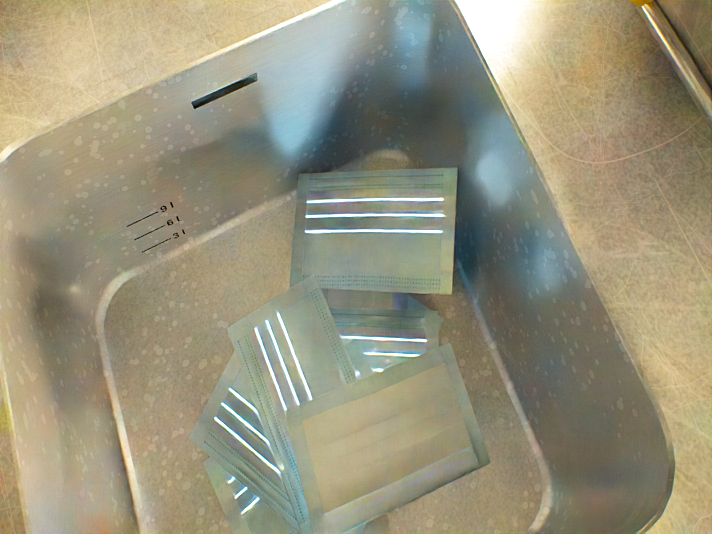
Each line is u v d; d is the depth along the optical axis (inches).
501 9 19.27
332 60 21.13
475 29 18.94
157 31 18.80
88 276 23.01
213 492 22.01
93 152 19.09
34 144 17.79
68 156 18.73
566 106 18.13
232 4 19.18
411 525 21.75
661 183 17.33
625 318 15.97
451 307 24.43
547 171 17.35
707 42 17.35
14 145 17.45
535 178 17.63
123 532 19.89
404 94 23.90
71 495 16.91
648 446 15.94
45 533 14.80
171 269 24.77
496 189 20.10
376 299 24.08
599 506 18.05
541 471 22.41
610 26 19.11
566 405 19.72
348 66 21.76
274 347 22.70
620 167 17.48
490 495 22.13
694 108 18.17
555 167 17.40
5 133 17.49
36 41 18.61
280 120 22.19
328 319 23.12
